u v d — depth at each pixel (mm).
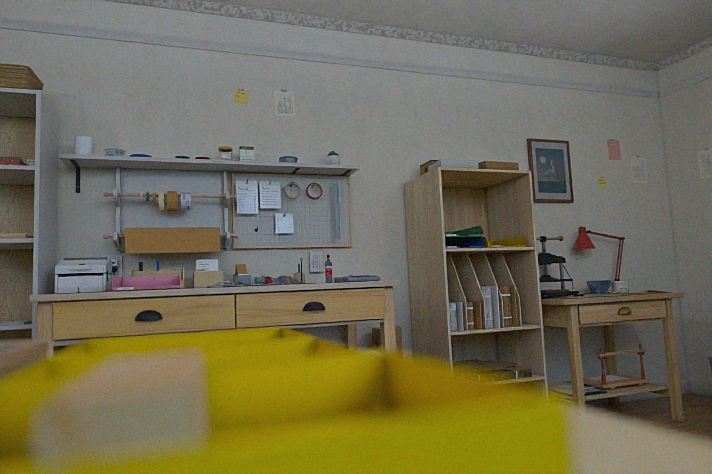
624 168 3797
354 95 3145
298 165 2782
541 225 3499
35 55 2593
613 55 3799
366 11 3043
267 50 2978
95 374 374
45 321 1939
